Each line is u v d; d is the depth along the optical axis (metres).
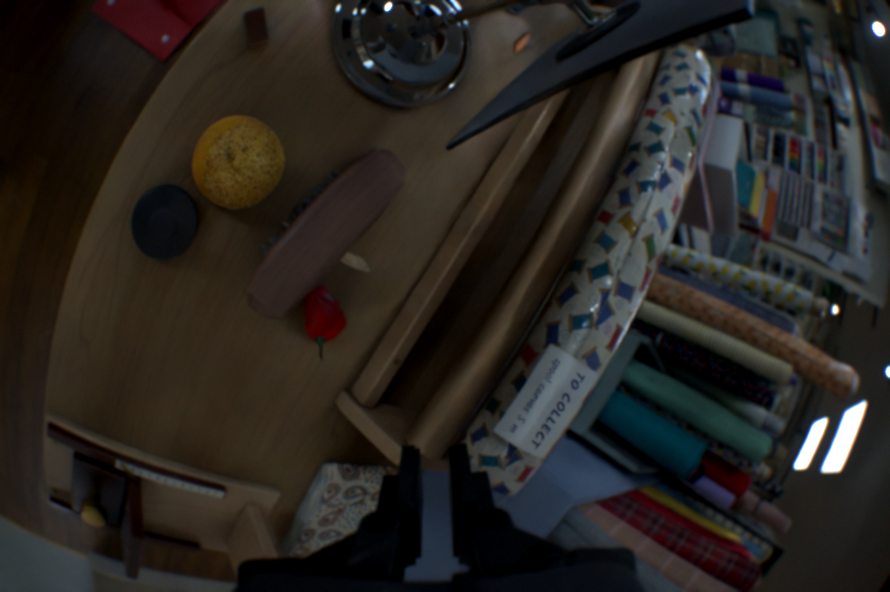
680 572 0.298
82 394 0.239
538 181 0.454
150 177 0.232
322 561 0.084
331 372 0.388
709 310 0.765
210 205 0.270
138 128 0.211
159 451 0.302
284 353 0.352
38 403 0.716
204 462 0.337
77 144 0.633
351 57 0.276
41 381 0.719
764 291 0.603
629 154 0.336
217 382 0.322
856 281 1.153
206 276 0.287
